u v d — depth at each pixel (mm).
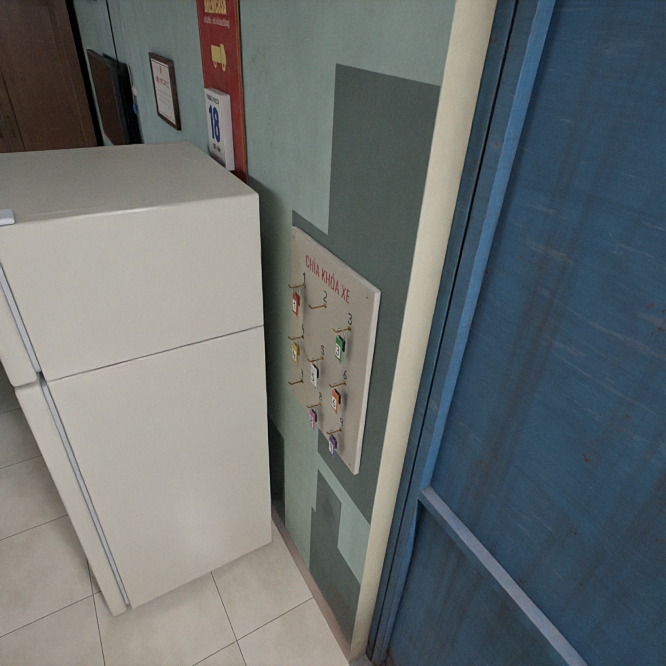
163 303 1124
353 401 1028
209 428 1408
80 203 992
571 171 591
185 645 1616
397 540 1205
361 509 1178
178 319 1166
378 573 1327
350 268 919
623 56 510
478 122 657
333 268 955
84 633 1632
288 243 1155
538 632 819
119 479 1332
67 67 3377
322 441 1291
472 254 729
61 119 3508
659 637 651
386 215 784
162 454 1366
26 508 2012
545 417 724
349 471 1183
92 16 2733
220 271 1157
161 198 1042
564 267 633
